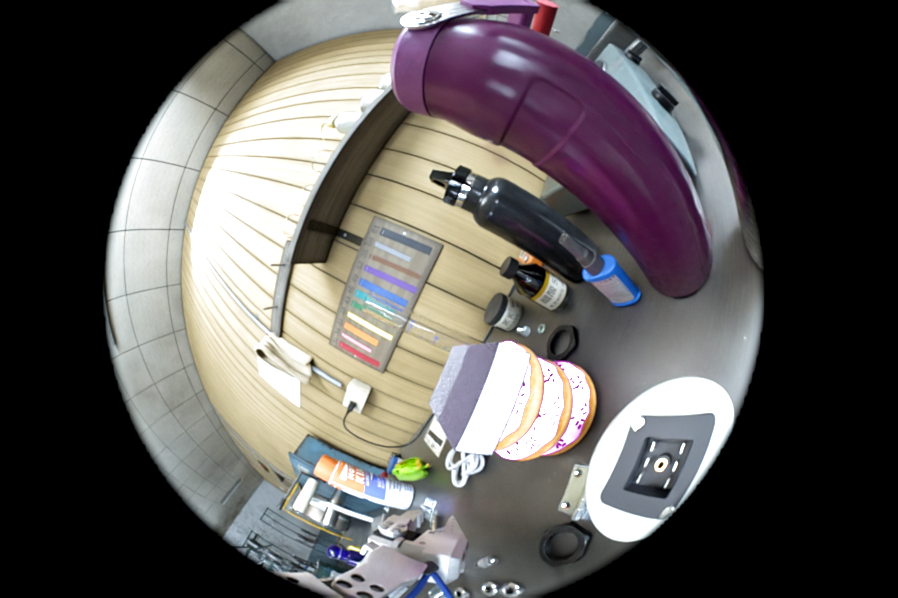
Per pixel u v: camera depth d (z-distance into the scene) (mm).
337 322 476
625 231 60
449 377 147
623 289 97
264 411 619
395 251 440
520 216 169
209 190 421
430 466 278
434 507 157
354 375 508
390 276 449
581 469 59
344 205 408
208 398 850
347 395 474
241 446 1021
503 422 79
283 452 721
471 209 197
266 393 579
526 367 92
